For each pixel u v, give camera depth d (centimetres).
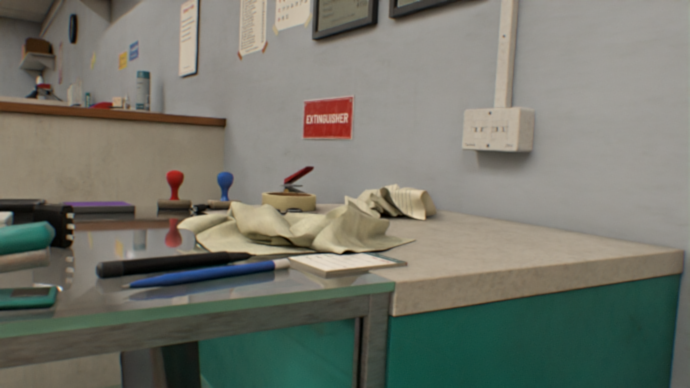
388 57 120.8
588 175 80.9
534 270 53.7
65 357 32.3
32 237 32.5
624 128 76.3
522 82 90.8
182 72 241.1
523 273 52.9
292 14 158.1
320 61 145.1
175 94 254.4
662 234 72.0
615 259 61.1
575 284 57.6
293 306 40.3
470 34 100.5
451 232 74.5
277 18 166.2
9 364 30.8
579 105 82.1
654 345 67.8
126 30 341.4
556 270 55.6
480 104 98.4
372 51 125.7
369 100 126.7
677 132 70.5
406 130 115.6
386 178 121.3
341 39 136.6
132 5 327.8
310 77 149.5
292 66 158.2
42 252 33.2
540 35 87.8
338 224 55.2
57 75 657.5
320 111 144.4
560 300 56.8
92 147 179.3
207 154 200.0
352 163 132.5
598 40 79.6
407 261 52.8
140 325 34.5
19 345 31.0
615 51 77.4
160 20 276.0
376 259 51.1
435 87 108.2
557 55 85.2
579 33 82.1
